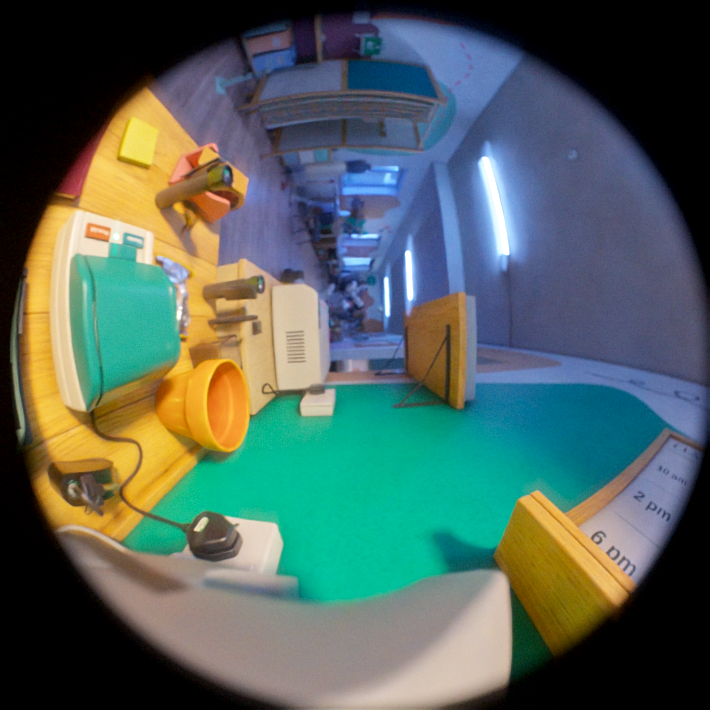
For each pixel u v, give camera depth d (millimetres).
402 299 8014
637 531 72
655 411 292
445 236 3357
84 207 77
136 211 174
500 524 195
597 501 146
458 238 3373
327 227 6262
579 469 241
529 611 74
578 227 1146
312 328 728
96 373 94
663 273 465
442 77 1132
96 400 100
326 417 587
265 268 2662
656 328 617
